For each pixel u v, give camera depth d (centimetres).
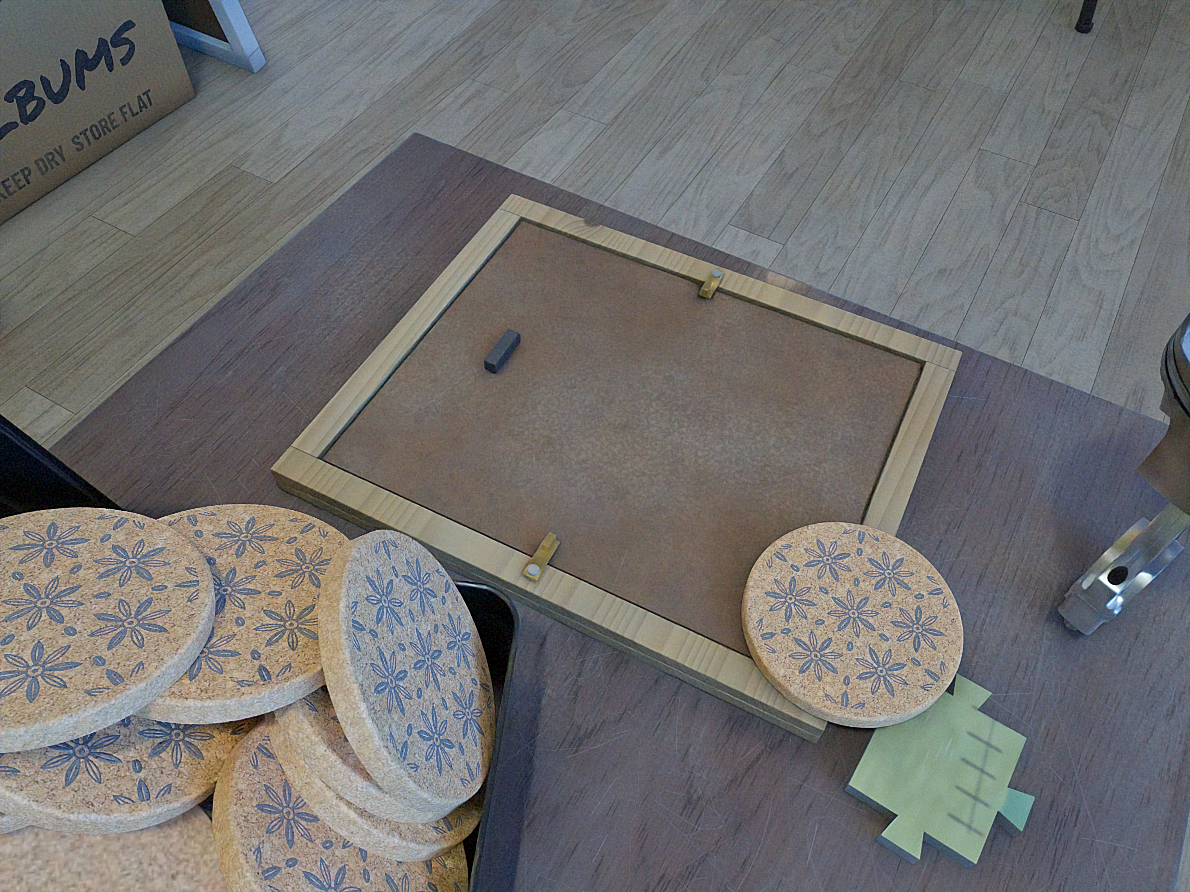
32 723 26.1
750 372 53.2
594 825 40.0
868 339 54.7
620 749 42.0
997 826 40.3
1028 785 41.4
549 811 40.3
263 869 28.1
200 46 148.8
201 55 149.7
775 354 54.1
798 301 56.4
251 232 125.2
